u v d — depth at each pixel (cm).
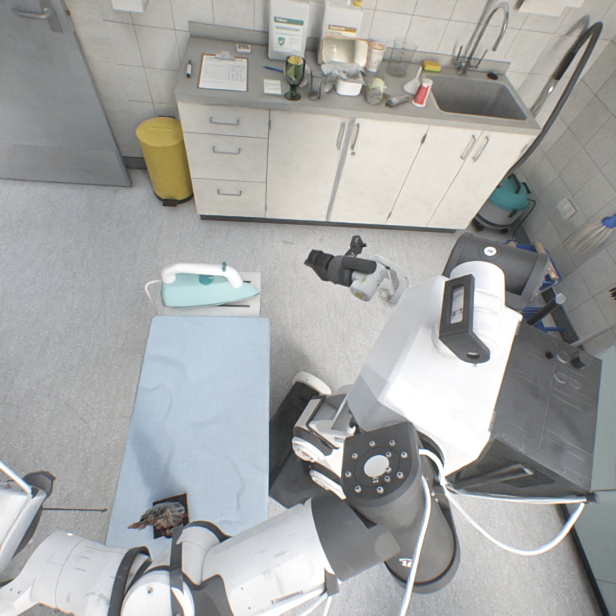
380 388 47.6
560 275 213.5
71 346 179.6
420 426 45.7
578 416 46.3
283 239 235.2
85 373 173.4
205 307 106.9
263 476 83.5
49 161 221.1
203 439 86.1
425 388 46.5
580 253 201.6
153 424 86.4
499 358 49.9
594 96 205.9
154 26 181.0
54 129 203.6
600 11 185.9
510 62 204.3
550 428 45.1
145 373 92.7
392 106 170.9
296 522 40.8
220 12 177.3
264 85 167.3
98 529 142.1
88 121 200.5
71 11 174.6
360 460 42.7
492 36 192.5
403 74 191.7
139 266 209.9
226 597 38.3
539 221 243.4
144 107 216.2
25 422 158.9
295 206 219.9
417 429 46.0
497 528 160.6
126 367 177.5
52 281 197.5
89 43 186.2
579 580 154.4
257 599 38.2
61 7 156.4
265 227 238.8
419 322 52.2
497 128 177.1
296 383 165.5
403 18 183.2
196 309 106.2
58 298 192.5
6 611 40.6
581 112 213.7
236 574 39.1
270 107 162.4
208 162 189.2
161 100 213.1
